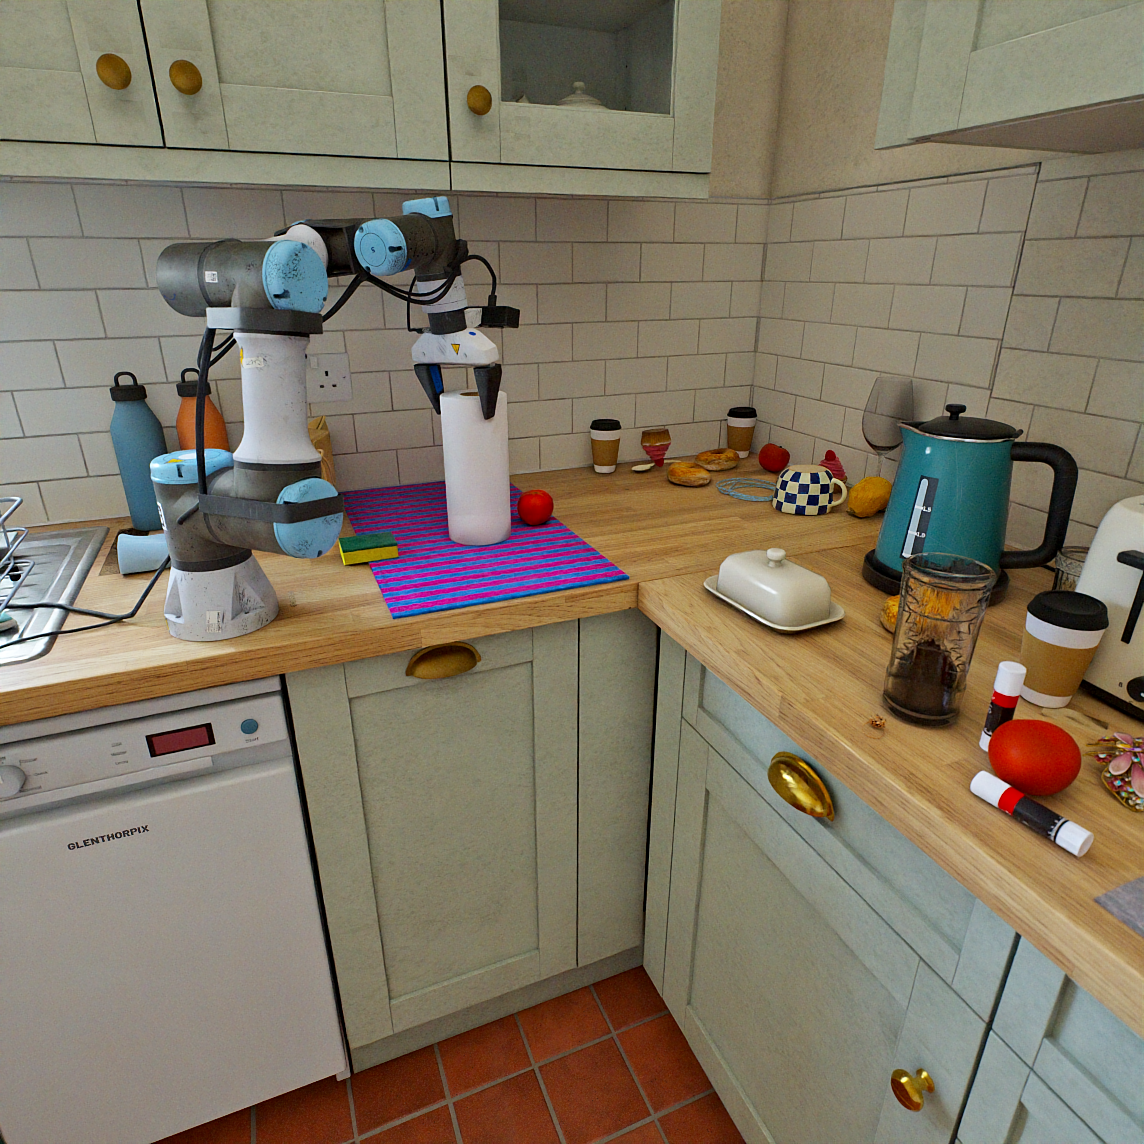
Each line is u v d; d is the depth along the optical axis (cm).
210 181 91.4
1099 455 101.2
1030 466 110.6
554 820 117.1
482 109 96.9
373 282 93.4
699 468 145.7
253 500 77.1
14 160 83.8
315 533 79.7
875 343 134.6
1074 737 68.2
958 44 77.4
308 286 74.2
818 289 145.8
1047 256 103.7
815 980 85.0
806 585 87.2
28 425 119.8
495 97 99.8
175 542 83.8
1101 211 96.4
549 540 116.5
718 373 165.5
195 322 123.6
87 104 84.2
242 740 91.9
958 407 92.4
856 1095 81.1
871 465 139.8
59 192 110.9
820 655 82.7
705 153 113.5
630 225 145.9
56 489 124.5
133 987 98.9
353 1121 122.5
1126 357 96.3
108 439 124.8
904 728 69.6
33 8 80.3
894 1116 74.5
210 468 81.7
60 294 115.4
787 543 116.1
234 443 132.5
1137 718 71.0
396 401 140.8
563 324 147.9
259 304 72.7
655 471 157.1
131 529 123.5
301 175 94.8
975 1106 64.2
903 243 125.7
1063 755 58.3
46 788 84.8
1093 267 98.3
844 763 67.7
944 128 80.3
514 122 101.8
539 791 113.8
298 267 72.6
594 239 144.2
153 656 83.1
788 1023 91.7
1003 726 61.8
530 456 155.3
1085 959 48.4
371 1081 128.4
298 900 104.1
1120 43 63.8
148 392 124.6
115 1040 100.8
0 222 109.6
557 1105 124.6
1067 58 67.9
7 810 84.1
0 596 94.3
